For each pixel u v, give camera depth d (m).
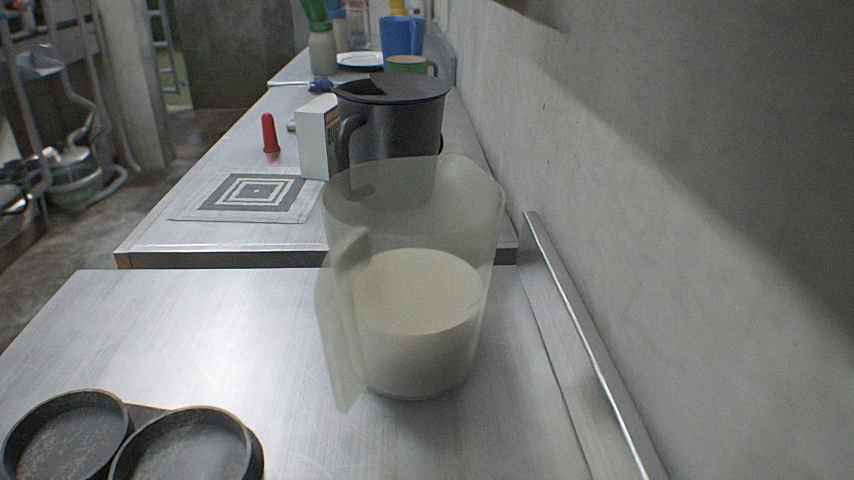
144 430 0.274
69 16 2.447
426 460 0.283
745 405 0.166
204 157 0.706
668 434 0.220
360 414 0.311
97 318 0.381
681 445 0.208
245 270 0.450
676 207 0.216
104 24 2.490
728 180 0.178
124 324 0.377
